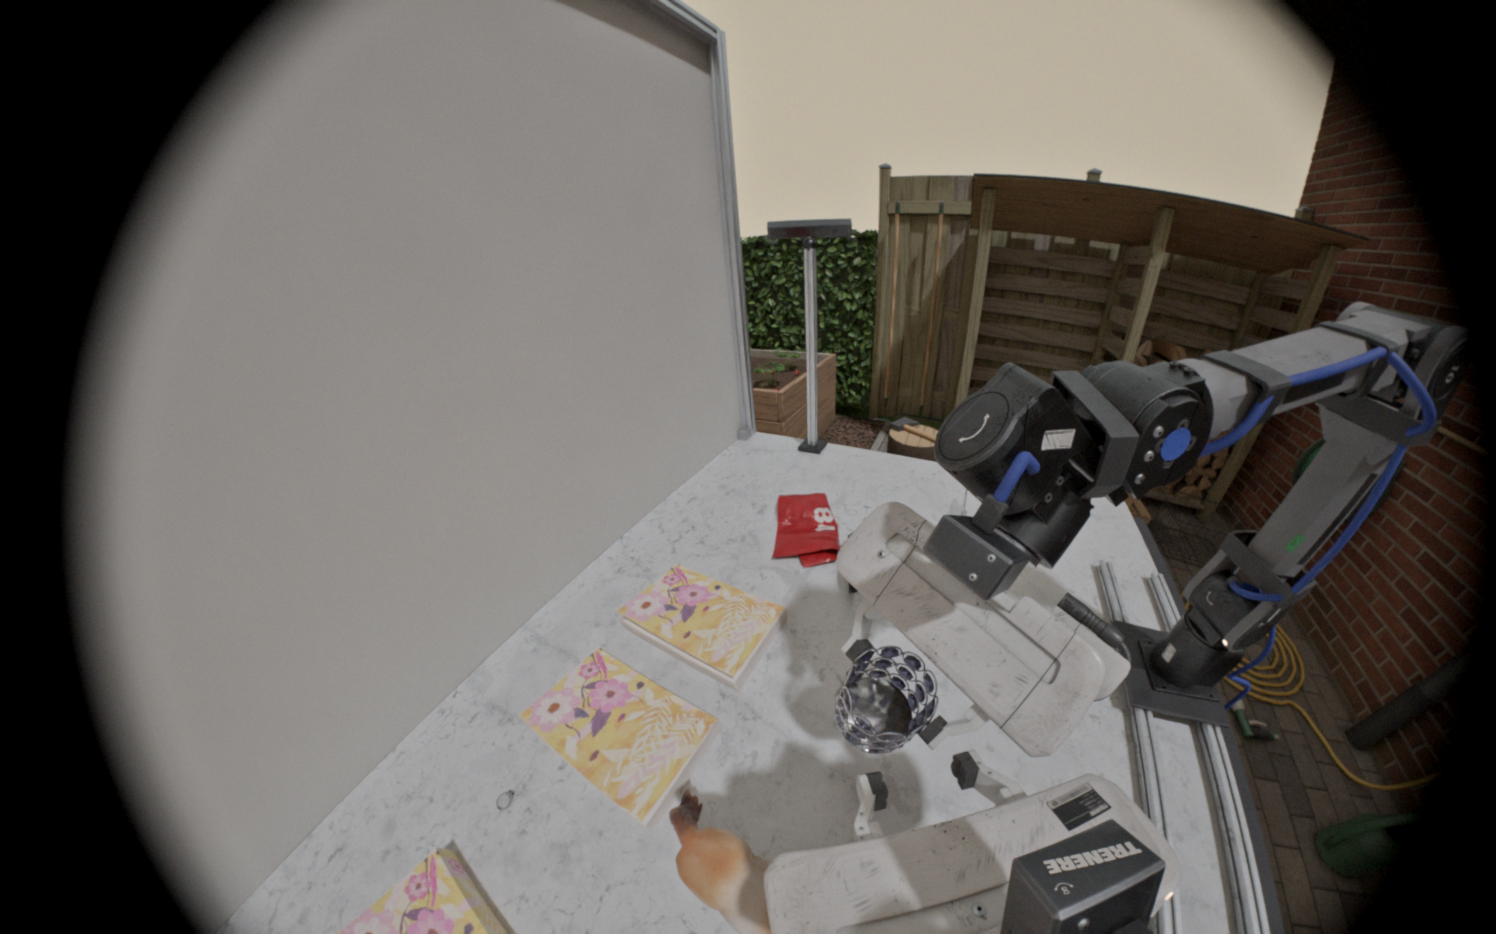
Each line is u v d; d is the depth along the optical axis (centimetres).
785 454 93.7
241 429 19.7
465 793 32.4
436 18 20.3
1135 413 16.4
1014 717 19.2
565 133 38.5
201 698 17.4
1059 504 20.1
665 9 40.0
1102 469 17.4
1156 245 125.5
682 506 77.5
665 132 52.7
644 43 41.8
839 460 89.7
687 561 63.8
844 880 13.7
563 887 26.3
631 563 64.0
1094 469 18.7
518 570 51.1
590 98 39.2
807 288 73.0
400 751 35.2
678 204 61.2
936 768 34.8
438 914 20.8
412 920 19.8
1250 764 75.9
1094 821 13.8
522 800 32.6
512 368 43.8
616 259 53.6
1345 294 90.9
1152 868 6.6
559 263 45.2
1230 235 114.1
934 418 273.6
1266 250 110.8
